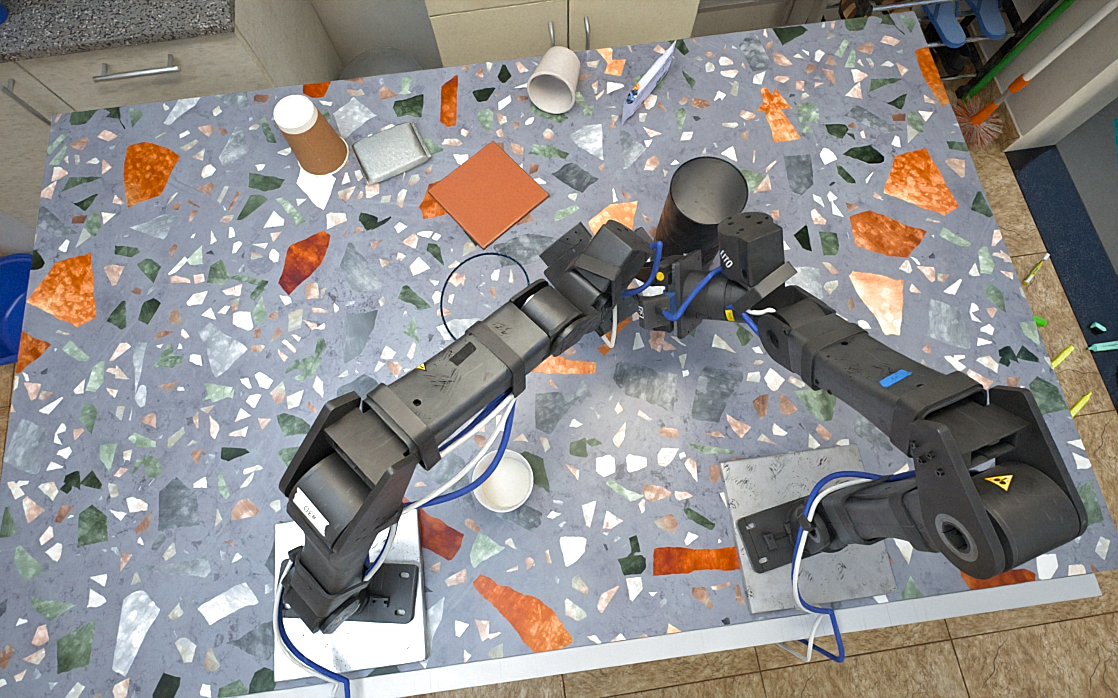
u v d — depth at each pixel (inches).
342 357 34.47
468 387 18.90
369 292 35.64
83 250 36.76
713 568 30.81
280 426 33.35
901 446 17.89
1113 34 60.34
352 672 29.67
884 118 38.63
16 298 71.54
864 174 37.44
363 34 66.44
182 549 31.51
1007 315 34.57
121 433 33.38
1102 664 58.79
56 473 32.78
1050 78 68.03
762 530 30.43
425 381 18.53
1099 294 70.05
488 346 19.85
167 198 37.74
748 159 37.89
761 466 31.75
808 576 30.12
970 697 58.15
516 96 39.59
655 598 30.44
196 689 29.55
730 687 58.73
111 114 39.69
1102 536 30.96
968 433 16.22
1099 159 75.38
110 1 41.41
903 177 37.34
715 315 27.17
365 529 18.08
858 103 39.00
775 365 33.92
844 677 58.83
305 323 35.12
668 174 37.67
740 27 74.09
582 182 37.60
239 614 30.53
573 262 23.05
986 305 34.77
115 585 31.04
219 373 34.31
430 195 37.45
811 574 30.14
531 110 39.24
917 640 59.68
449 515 31.80
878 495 21.57
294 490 17.78
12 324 70.91
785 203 36.93
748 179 37.47
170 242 36.83
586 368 34.05
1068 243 72.02
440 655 29.83
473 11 48.19
